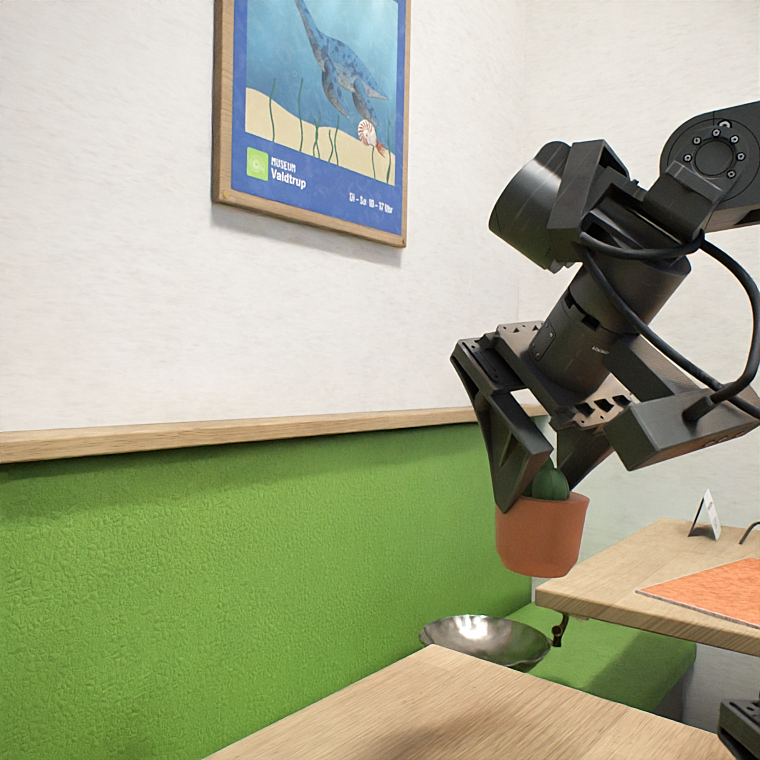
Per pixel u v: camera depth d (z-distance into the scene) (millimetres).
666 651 1433
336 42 1195
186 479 925
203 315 1017
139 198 930
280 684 1069
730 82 1492
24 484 758
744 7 1476
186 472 924
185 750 933
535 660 1104
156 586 892
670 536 1235
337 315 1247
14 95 801
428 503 1378
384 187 1309
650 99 1594
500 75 1694
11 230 802
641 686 1270
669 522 1353
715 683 1507
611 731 556
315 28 1154
